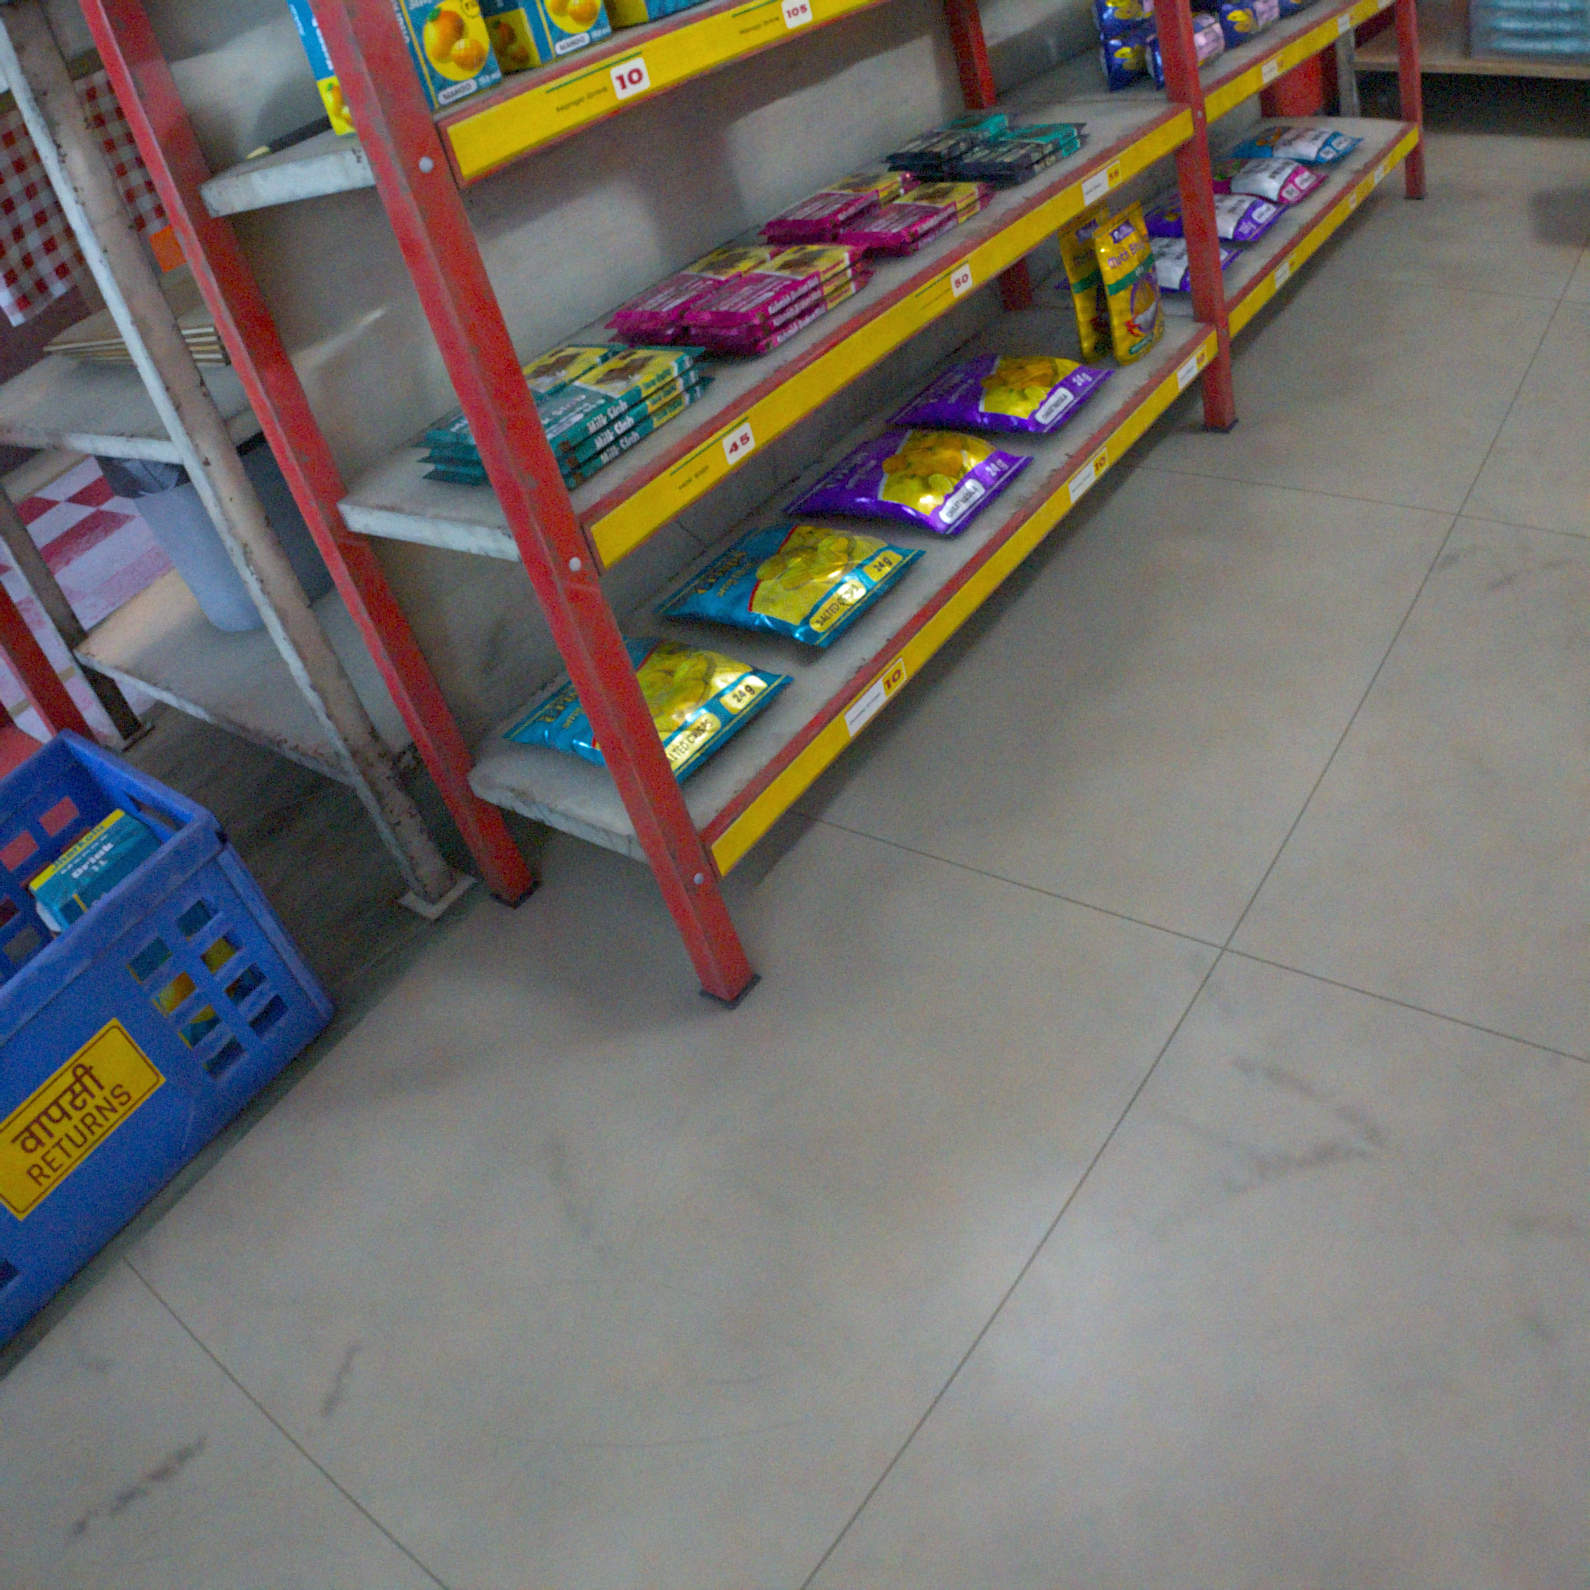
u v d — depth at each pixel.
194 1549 0.673
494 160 0.607
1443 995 0.784
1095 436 1.180
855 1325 0.716
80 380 1.122
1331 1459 0.587
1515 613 1.052
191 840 0.868
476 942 1.046
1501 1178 0.678
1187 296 1.401
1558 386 1.336
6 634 0.997
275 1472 0.708
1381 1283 0.652
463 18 0.606
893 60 1.220
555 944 1.022
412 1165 0.879
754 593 1.031
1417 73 1.763
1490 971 0.788
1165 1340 0.663
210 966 0.964
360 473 0.881
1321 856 0.902
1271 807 0.951
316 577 1.282
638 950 0.996
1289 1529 0.566
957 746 1.093
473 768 1.001
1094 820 0.987
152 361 0.780
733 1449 0.671
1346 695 1.026
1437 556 1.141
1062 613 1.206
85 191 0.710
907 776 1.079
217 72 0.716
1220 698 1.060
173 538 1.209
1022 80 1.403
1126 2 1.214
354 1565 0.653
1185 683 1.086
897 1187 0.782
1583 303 1.489
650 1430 0.690
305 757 1.069
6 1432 0.758
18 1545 0.687
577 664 0.756
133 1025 0.861
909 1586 0.591
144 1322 0.814
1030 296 1.472
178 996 0.945
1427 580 1.117
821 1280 0.743
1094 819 0.988
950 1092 0.828
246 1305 0.811
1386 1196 0.691
